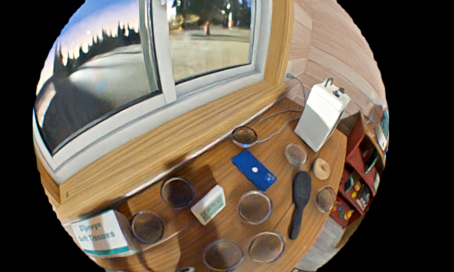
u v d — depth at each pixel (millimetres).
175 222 284
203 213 245
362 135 436
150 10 195
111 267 107
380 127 289
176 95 411
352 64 486
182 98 405
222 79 506
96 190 212
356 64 447
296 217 260
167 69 311
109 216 209
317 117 387
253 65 585
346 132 748
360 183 587
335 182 324
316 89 359
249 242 241
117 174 253
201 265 196
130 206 300
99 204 249
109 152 297
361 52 327
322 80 800
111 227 188
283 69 549
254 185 361
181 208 314
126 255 173
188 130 363
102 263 95
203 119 397
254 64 586
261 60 559
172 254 215
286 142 484
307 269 351
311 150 447
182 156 393
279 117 600
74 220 182
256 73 583
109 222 197
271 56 534
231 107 443
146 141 332
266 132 526
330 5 298
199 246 238
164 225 274
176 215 298
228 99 480
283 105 680
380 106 307
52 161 154
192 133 355
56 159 168
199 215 239
